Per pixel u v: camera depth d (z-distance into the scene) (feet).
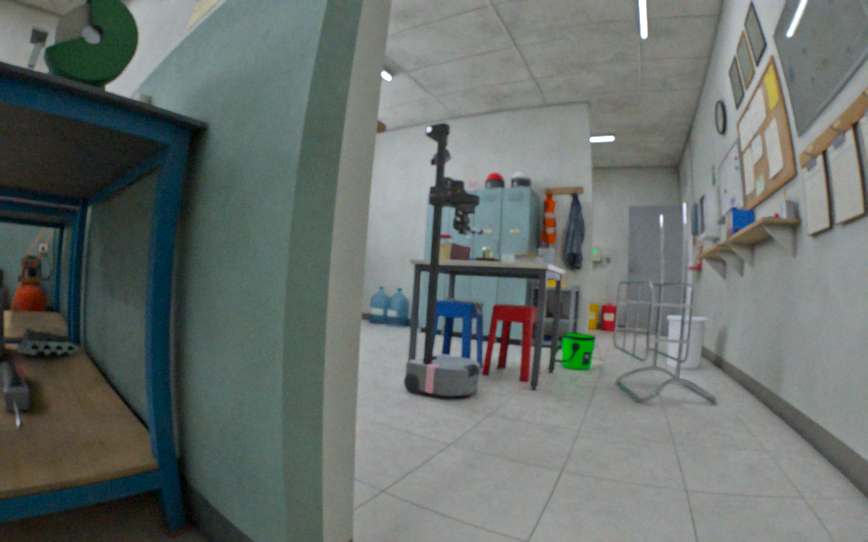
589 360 8.260
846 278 2.594
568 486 3.009
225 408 1.688
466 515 2.593
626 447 3.798
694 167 12.274
